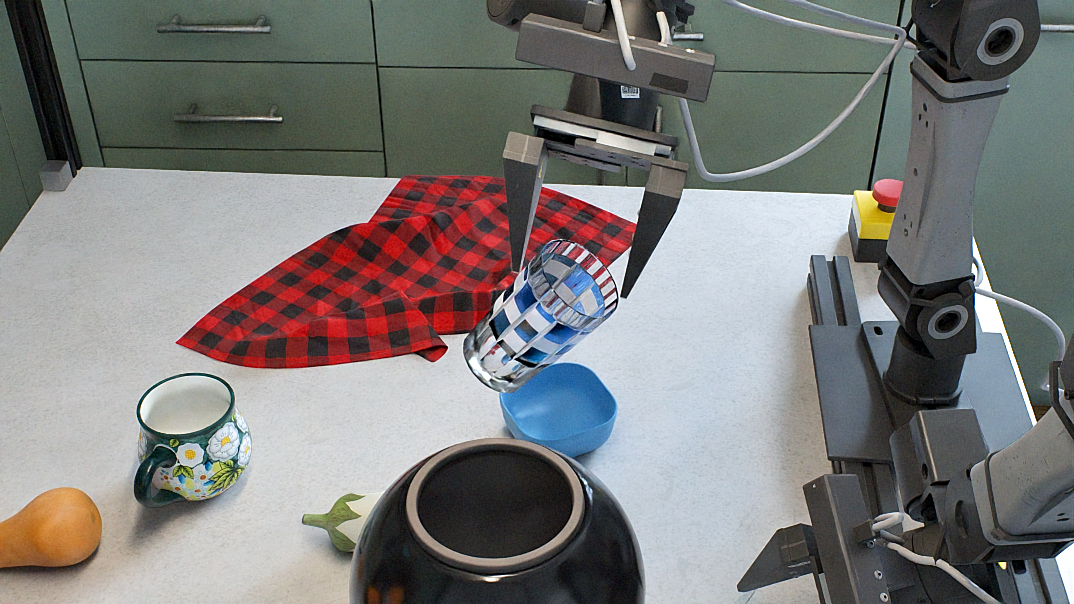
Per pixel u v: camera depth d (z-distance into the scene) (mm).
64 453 1219
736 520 1149
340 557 1116
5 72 1916
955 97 986
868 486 1135
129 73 2005
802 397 1279
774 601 1076
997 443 1159
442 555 799
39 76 1529
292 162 2092
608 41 806
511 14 858
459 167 2087
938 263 1085
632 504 1164
